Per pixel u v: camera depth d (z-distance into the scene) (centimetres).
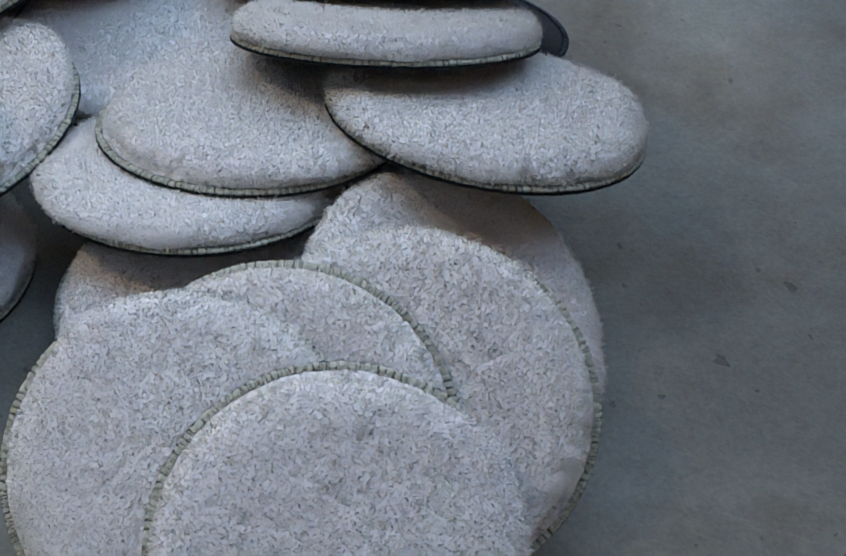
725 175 71.0
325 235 57.9
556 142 57.5
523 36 60.9
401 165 58.0
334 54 59.1
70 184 61.4
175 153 60.2
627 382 62.4
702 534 57.1
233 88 64.6
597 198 70.1
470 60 59.1
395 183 59.4
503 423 53.7
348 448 49.9
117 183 61.1
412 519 49.8
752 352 63.3
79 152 64.0
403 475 49.9
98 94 71.7
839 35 78.2
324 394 50.1
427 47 58.5
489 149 56.6
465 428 49.7
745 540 56.9
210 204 59.1
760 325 64.4
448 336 54.2
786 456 59.5
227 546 50.0
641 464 59.5
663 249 67.7
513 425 53.6
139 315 53.0
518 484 50.4
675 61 77.0
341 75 61.6
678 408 61.4
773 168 71.2
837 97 74.7
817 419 60.8
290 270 54.6
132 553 52.7
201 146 60.1
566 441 53.5
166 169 60.4
